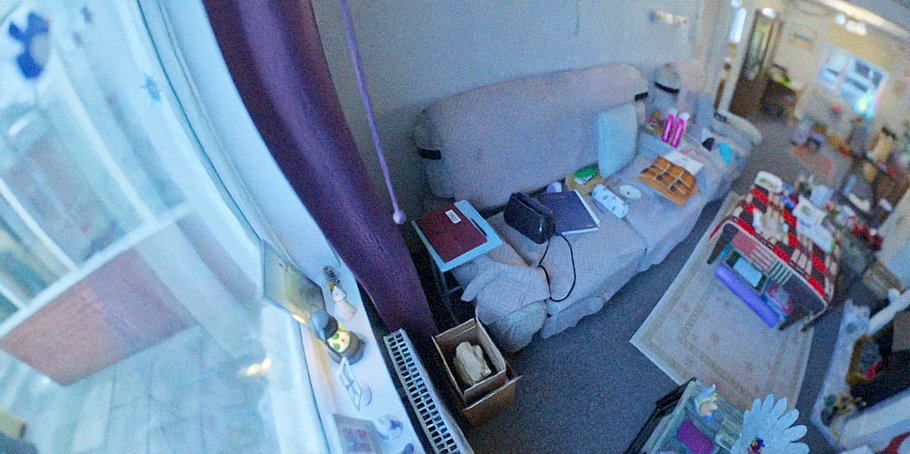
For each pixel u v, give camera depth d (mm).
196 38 381
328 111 480
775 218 1456
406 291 879
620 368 1419
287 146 469
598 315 1671
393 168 1670
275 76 393
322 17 1014
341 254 644
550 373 1454
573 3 1532
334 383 655
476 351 1022
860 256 1406
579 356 1503
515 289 1175
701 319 1532
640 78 1912
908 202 1125
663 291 1728
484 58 1523
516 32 1505
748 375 1205
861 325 1076
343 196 589
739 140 2111
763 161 2777
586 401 1319
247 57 352
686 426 815
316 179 538
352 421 524
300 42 384
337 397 628
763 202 1577
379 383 658
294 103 434
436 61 1408
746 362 1264
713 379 1251
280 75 395
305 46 394
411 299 914
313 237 817
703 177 1699
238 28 318
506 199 1681
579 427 1228
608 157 1768
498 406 1190
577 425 1237
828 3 1995
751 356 1280
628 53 2015
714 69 2896
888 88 1971
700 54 2941
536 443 1198
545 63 1730
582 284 1323
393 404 619
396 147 1600
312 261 863
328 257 888
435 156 1409
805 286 1086
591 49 1826
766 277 1600
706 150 1869
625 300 1720
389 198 1778
